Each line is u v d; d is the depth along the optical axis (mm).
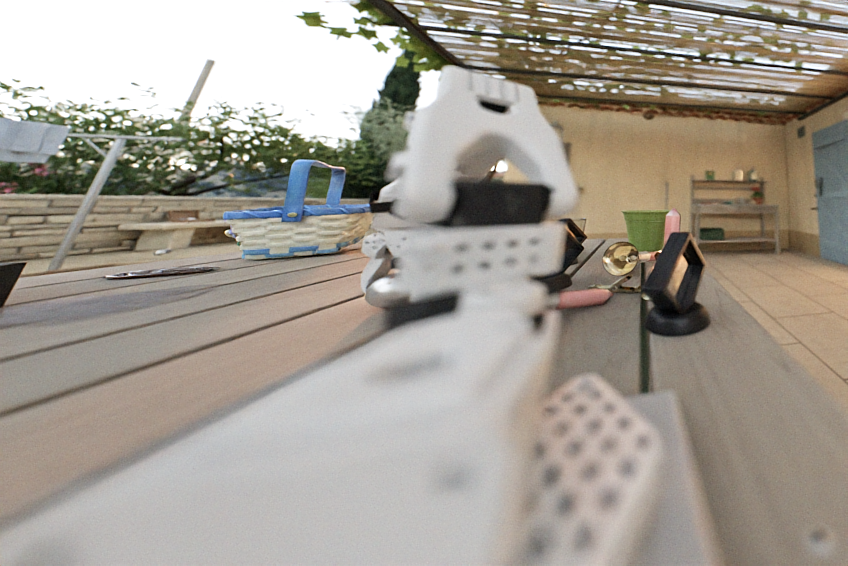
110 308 265
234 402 143
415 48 2156
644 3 1765
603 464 82
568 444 89
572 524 67
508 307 94
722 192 4230
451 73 172
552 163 155
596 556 61
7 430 125
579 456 85
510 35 2108
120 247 3726
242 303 281
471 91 168
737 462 111
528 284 111
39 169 3933
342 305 277
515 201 125
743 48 2378
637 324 237
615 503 71
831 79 3023
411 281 100
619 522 67
